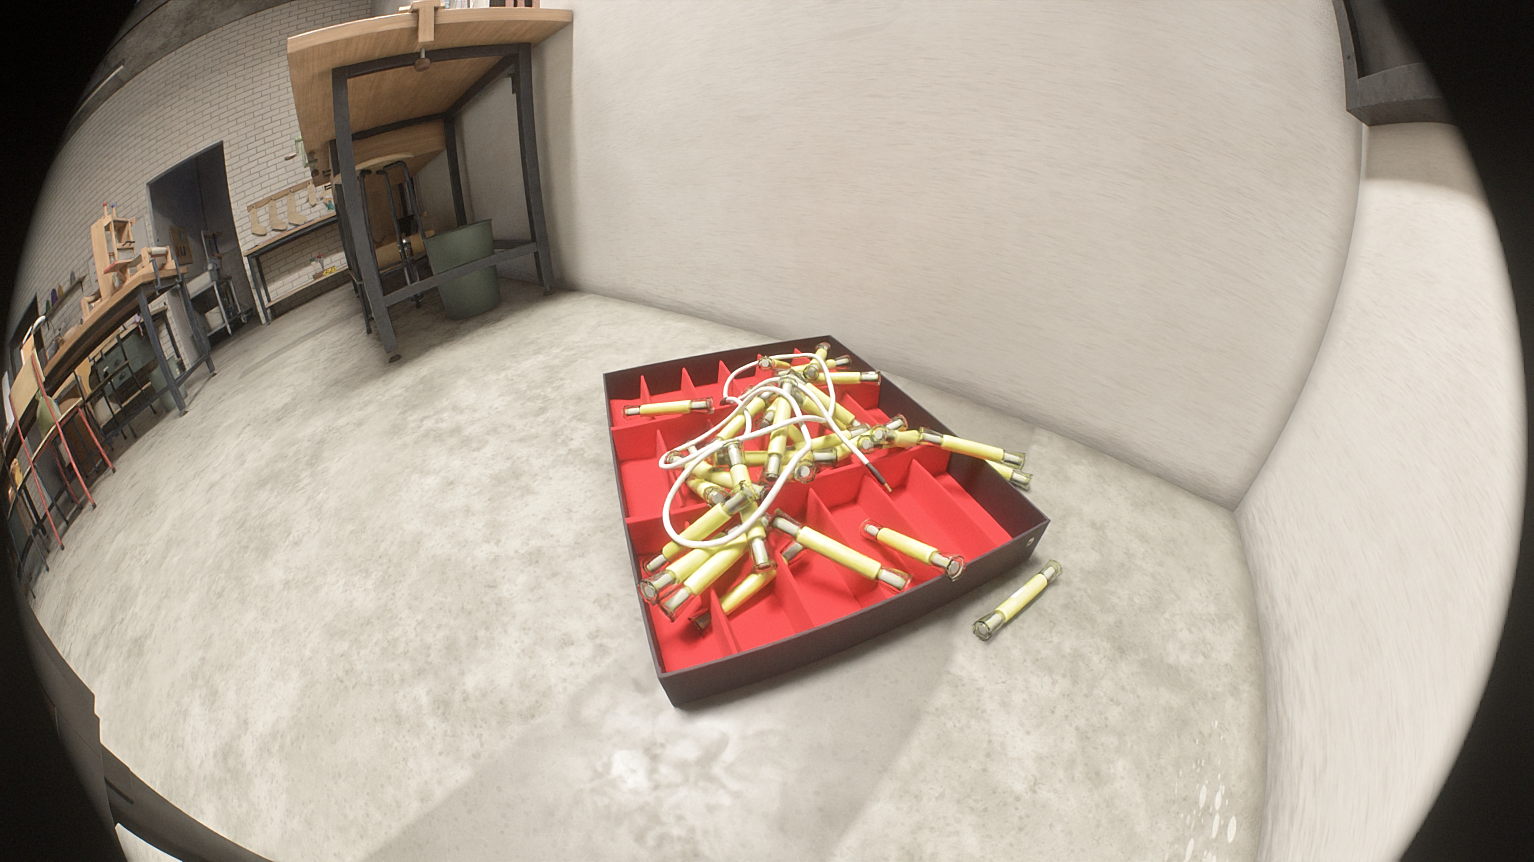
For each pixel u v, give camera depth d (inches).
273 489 17.99
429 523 17.12
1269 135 6.96
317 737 7.50
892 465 18.28
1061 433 22.81
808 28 18.90
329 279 110.00
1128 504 17.66
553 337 35.82
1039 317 20.73
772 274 30.88
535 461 21.24
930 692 11.54
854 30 17.62
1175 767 7.10
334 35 11.66
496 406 26.09
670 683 10.45
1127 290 16.62
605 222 39.38
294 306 100.15
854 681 12.11
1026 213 18.36
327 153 37.31
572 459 21.40
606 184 36.58
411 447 22.28
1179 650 10.62
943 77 16.76
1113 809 6.87
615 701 11.42
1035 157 16.42
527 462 21.17
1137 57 9.81
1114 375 19.10
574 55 29.89
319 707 8.47
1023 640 12.61
